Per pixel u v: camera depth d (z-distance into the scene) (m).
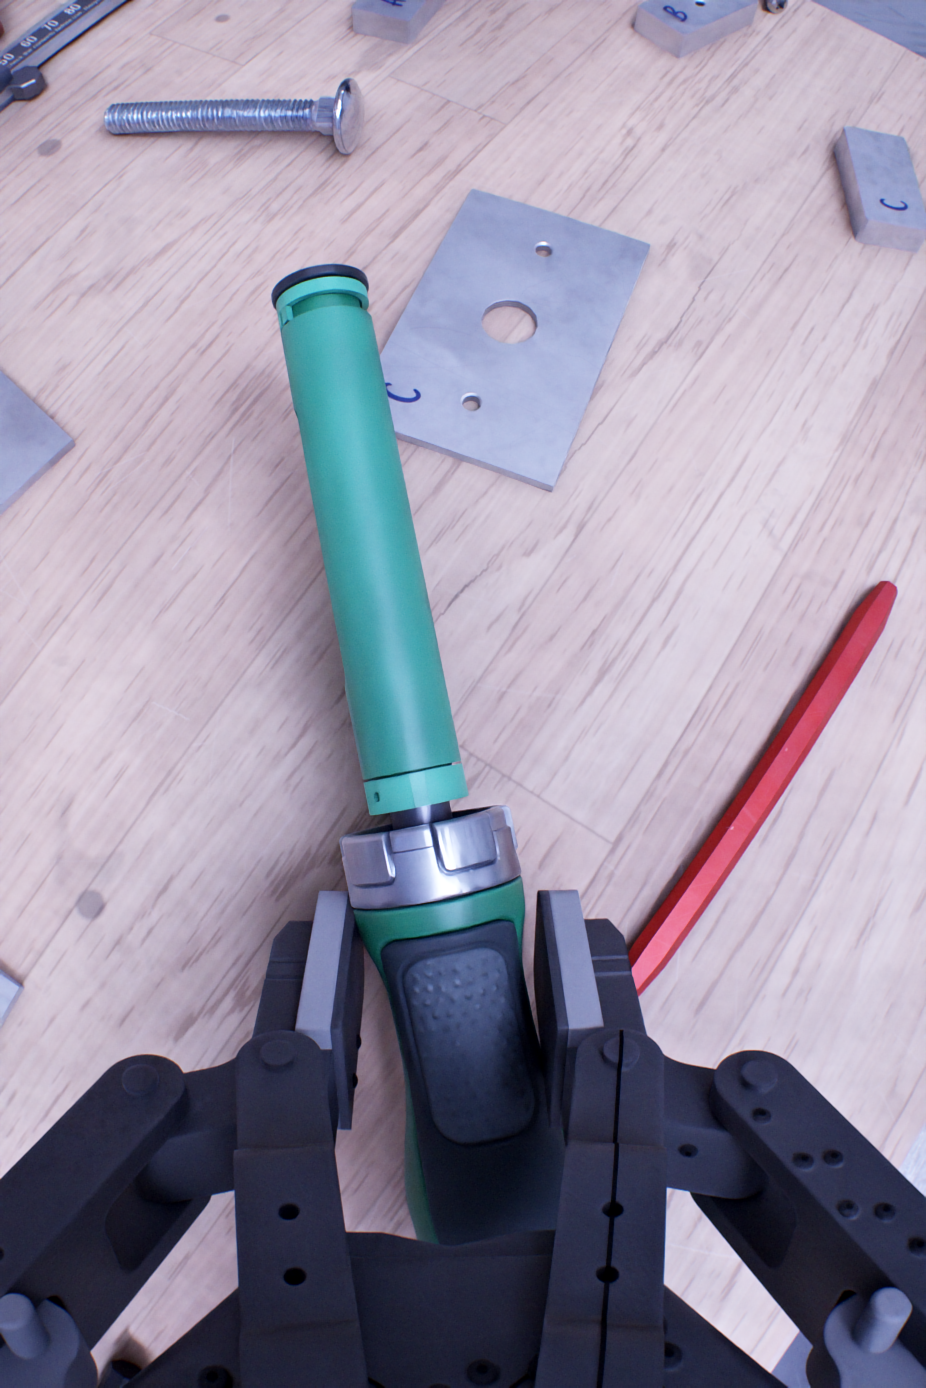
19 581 0.219
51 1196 0.106
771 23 0.285
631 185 0.257
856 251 0.253
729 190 0.258
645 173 0.259
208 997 0.193
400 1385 0.087
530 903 0.200
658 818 0.205
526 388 0.232
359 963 0.169
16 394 0.231
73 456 0.229
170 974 0.194
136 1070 0.126
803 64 0.279
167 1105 0.122
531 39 0.278
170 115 0.253
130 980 0.194
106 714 0.210
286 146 0.261
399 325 0.237
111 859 0.201
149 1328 0.171
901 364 0.241
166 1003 0.192
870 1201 0.104
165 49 0.276
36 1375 0.090
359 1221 0.180
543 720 0.211
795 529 0.226
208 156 0.260
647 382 0.237
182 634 0.216
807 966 0.196
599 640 0.217
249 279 0.245
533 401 0.231
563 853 0.203
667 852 0.203
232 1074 0.134
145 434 0.231
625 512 0.226
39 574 0.220
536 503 0.226
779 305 0.246
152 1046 0.190
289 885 0.200
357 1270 0.100
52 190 0.257
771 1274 0.116
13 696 0.211
